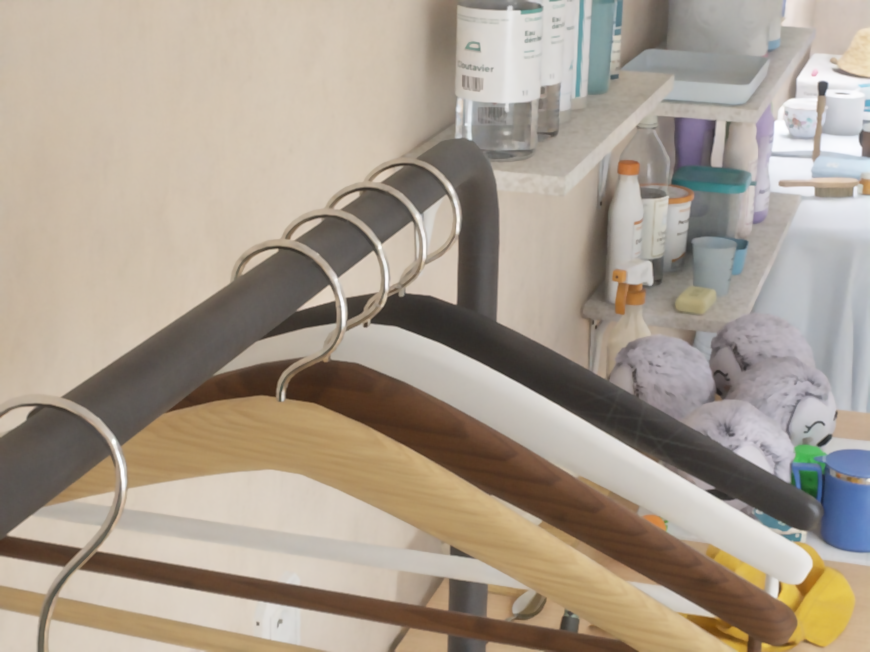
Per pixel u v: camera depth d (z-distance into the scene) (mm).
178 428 765
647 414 884
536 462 778
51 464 529
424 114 1790
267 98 1383
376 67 1629
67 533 1139
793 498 878
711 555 1959
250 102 1351
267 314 683
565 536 2095
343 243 765
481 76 1682
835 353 3510
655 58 2817
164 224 1228
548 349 889
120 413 570
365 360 852
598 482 838
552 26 1765
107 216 1143
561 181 1659
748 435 2101
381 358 849
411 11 1711
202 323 641
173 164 1231
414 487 733
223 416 756
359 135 1604
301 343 859
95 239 1131
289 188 1450
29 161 1040
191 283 1283
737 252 2838
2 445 522
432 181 882
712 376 2480
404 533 1890
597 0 2544
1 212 1015
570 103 1901
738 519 823
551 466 779
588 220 2660
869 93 4628
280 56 1399
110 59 1123
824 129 4438
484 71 1680
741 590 764
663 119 3221
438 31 1805
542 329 2436
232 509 1408
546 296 2437
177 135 1232
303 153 1472
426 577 1996
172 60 1211
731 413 2123
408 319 899
